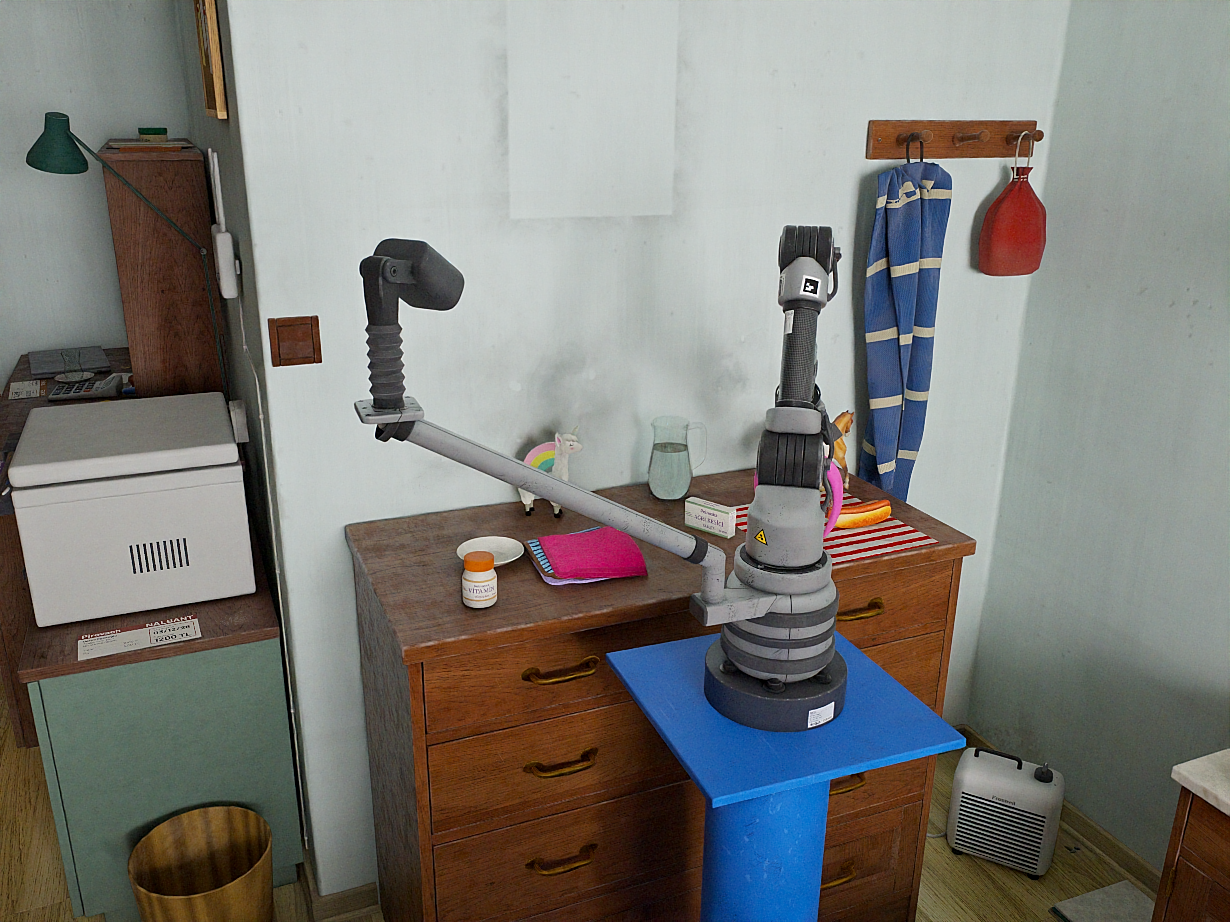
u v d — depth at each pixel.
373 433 1.839
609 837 1.720
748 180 1.975
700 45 1.854
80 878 2.000
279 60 1.599
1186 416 1.993
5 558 2.385
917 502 2.399
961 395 2.351
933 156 2.099
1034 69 2.155
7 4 3.249
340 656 1.948
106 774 1.957
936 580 1.834
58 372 3.257
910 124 2.055
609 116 1.829
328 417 1.799
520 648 1.538
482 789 1.589
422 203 1.748
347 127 1.666
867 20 1.970
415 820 1.577
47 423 2.122
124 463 1.936
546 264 1.868
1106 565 2.215
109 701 1.916
